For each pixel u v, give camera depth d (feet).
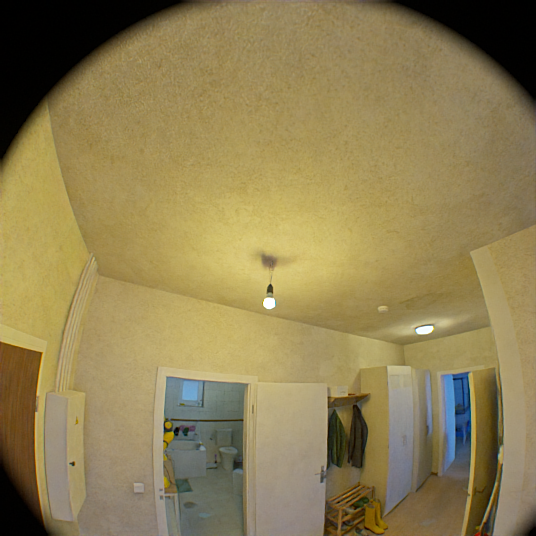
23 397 1.372
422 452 8.642
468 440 12.790
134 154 1.655
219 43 0.798
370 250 3.578
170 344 5.143
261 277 4.691
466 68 0.687
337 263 4.064
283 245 3.559
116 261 3.759
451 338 10.632
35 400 1.660
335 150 1.841
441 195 2.166
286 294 5.579
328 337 8.892
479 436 3.356
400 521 5.639
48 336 2.197
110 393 3.849
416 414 9.134
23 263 1.329
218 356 5.893
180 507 6.589
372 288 5.080
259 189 2.401
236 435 14.610
